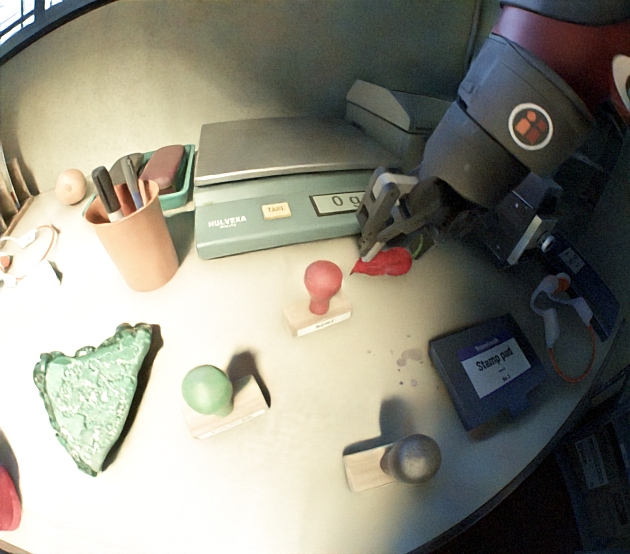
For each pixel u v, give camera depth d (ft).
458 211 0.634
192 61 1.263
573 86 0.216
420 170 0.573
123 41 0.954
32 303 0.636
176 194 1.059
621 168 1.693
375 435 0.551
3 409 0.341
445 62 1.697
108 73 1.063
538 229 0.780
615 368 2.000
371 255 0.815
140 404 0.540
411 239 1.096
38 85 0.786
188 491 0.412
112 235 0.598
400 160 1.156
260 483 0.454
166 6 0.904
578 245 2.804
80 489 0.314
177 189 1.173
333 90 1.718
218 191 0.957
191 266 0.895
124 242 0.629
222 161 1.013
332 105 1.808
